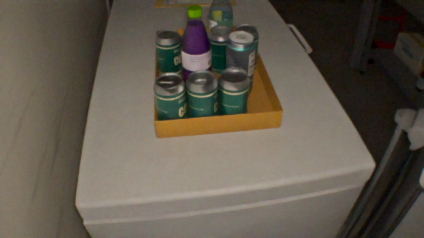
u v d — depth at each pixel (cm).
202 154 70.8
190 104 71.3
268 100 82.9
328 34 286.2
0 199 45.3
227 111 72.5
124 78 91.6
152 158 70.1
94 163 69.0
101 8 150.0
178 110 70.7
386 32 295.6
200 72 71.3
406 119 74.7
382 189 161.0
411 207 64.2
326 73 240.1
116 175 66.6
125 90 87.6
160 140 73.9
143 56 99.9
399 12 338.1
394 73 200.6
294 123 77.2
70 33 96.9
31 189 58.5
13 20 55.6
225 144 72.8
